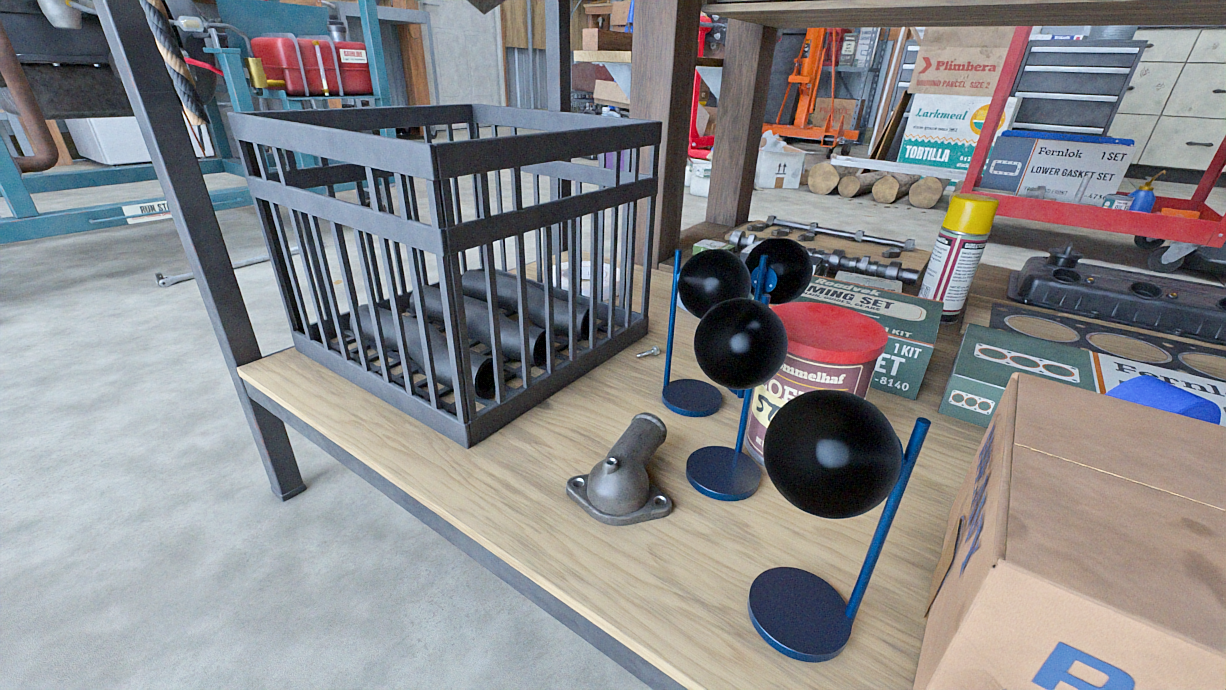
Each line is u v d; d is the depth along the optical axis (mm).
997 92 1833
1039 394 367
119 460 812
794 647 340
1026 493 279
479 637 580
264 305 1331
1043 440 321
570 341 608
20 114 1375
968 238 801
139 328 1200
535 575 396
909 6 778
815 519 451
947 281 838
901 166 2753
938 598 353
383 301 758
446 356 580
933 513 462
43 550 662
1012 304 945
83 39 1375
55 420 894
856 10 841
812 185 2803
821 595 374
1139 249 2044
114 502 736
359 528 709
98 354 1092
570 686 537
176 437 864
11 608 592
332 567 653
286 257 594
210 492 758
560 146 494
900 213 2459
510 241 1878
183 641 565
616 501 431
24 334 1158
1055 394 368
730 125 1286
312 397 589
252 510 731
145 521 708
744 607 375
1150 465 302
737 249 1170
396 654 560
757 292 550
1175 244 1745
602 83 3487
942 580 363
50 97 1374
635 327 718
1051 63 2875
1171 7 692
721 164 1335
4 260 1553
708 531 436
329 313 698
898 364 617
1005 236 2153
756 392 506
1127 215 1761
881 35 4559
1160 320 872
